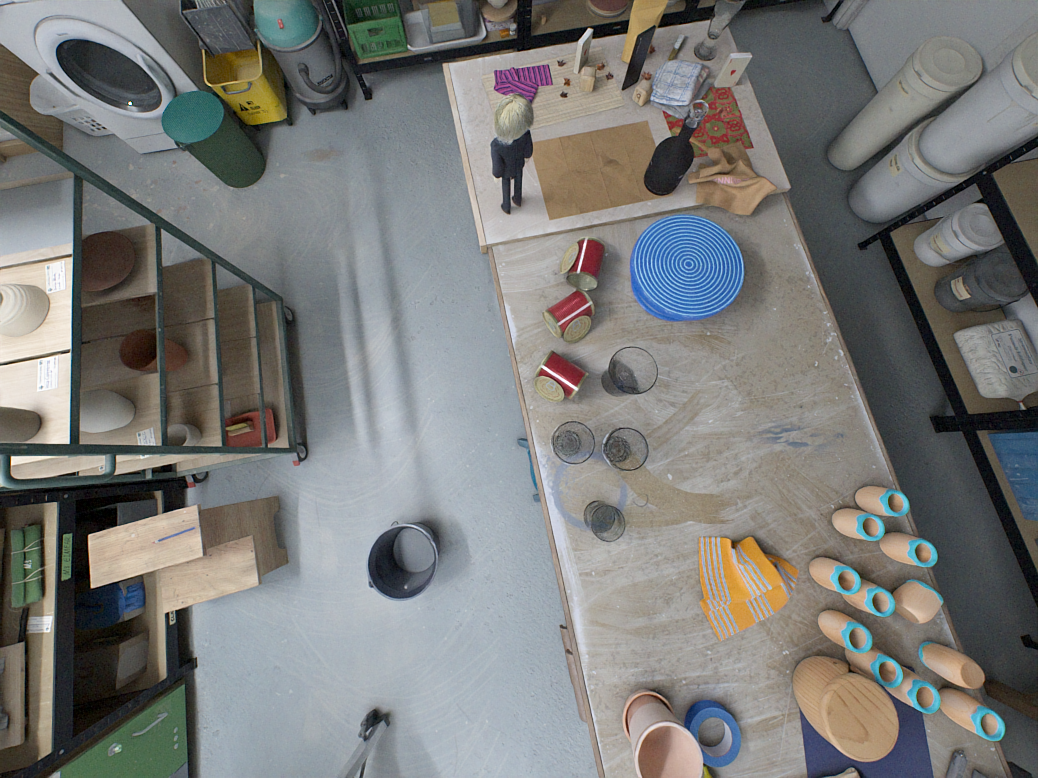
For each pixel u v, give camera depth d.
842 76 2.283
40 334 0.921
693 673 0.866
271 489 1.819
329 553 1.764
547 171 1.094
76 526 1.568
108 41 1.598
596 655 0.872
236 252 2.055
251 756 1.610
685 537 0.922
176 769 1.496
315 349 1.952
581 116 1.129
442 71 2.285
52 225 0.977
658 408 0.982
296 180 2.140
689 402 0.985
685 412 0.980
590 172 1.094
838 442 0.966
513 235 1.056
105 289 1.164
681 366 1.003
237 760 1.607
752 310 1.034
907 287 1.874
